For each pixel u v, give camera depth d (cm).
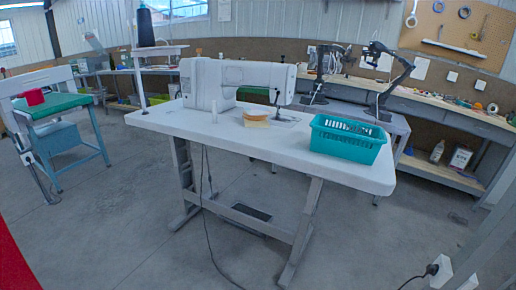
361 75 208.3
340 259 123.8
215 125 85.8
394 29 177.1
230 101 103.5
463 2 128.2
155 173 198.3
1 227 130.3
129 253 123.1
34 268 106.9
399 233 141.0
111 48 372.9
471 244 49.6
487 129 127.6
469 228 143.7
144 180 188.2
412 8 156.2
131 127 305.2
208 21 269.3
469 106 135.9
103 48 403.6
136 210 155.0
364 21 187.5
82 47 438.5
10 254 112.0
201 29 282.1
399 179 202.9
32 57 454.4
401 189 187.8
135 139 266.5
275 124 88.9
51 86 492.9
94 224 141.0
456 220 151.9
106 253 121.7
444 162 188.4
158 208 157.7
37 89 141.1
